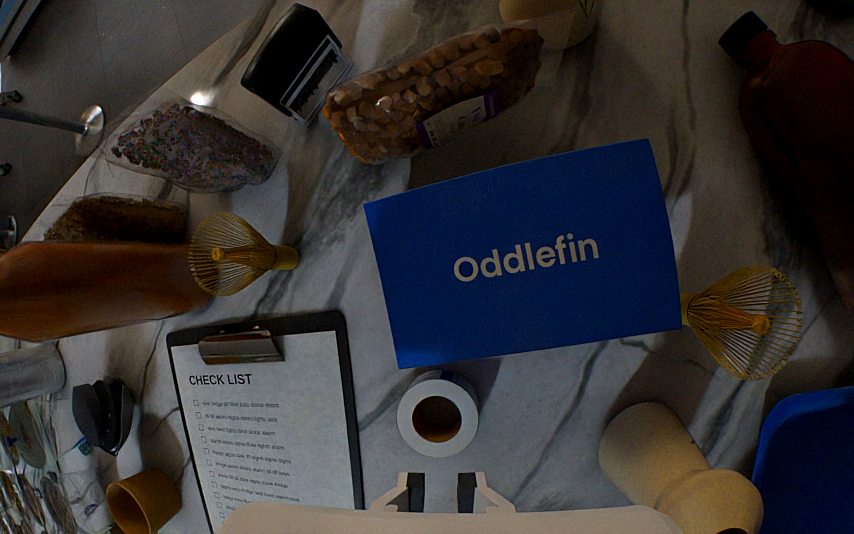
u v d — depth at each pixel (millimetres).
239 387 379
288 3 260
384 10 226
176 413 446
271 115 299
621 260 135
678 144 150
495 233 165
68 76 1778
